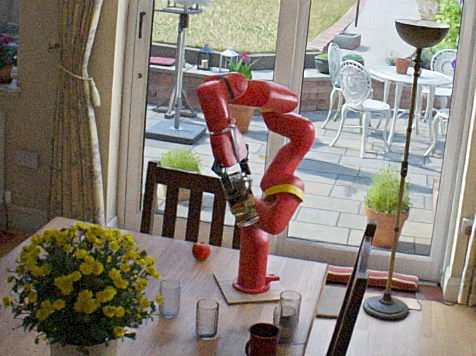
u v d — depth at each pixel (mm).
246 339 2049
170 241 2662
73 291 1606
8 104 4166
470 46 4117
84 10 3925
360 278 1811
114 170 4235
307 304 2311
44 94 4138
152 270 1736
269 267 2554
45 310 1511
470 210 3965
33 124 4161
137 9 4223
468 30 4113
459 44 4135
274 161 2385
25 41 4124
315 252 4296
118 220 4323
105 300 1557
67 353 1623
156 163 2816
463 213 3970
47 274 1589
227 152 2077
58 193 4032
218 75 2152
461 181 4119
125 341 1940
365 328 3620
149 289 2269
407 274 4256
